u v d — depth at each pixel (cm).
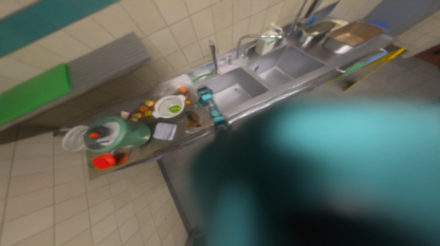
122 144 63.6
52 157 75.9
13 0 33.8
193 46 73.0
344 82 160.0
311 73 81.1
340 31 82.5
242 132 7.7
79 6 39.8
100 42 51.4
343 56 81.2
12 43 41.2
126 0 43.1
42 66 50.7
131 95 90.1
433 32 130.0
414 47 145.8
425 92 137.8
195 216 7.5
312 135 5.4
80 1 38.9
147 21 51.5
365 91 150.7
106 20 45.8
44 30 41.5
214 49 70.6
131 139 67.3
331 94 157.3
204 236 5.7
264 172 5.2
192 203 7.9
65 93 43.8
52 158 75.6
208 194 6.6
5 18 36.0
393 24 118.0
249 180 5.3
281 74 117.8
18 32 39.5
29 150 69.7
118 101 90.2
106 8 42.9
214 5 56.7
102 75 44.5
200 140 167.5
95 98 78.4
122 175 106.4
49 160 73.9
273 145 5.6
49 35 43.2
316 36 83.6
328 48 84.2
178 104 89.3
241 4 61.6
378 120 5.2
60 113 77.7
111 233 75.3
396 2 109.2
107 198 85.7
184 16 55.7
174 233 110.9
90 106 83.0
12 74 48.9
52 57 49.3
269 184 5.0
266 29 85.5
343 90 156.3
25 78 52.1
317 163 5.0
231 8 61.4
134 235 84.5
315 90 163.4
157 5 48.0
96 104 83.7
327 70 78.9
